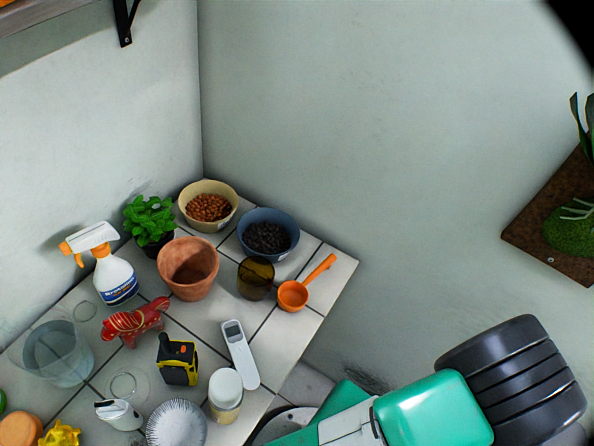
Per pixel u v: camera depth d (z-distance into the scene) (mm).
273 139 763
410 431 258
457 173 565
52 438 558
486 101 465
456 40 437
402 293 840
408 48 483
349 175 706
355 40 522
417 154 588
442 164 572
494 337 251
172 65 682
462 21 416
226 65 703
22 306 675
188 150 884
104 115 610
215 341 703
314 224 867
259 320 734
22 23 273
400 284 824
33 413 602
